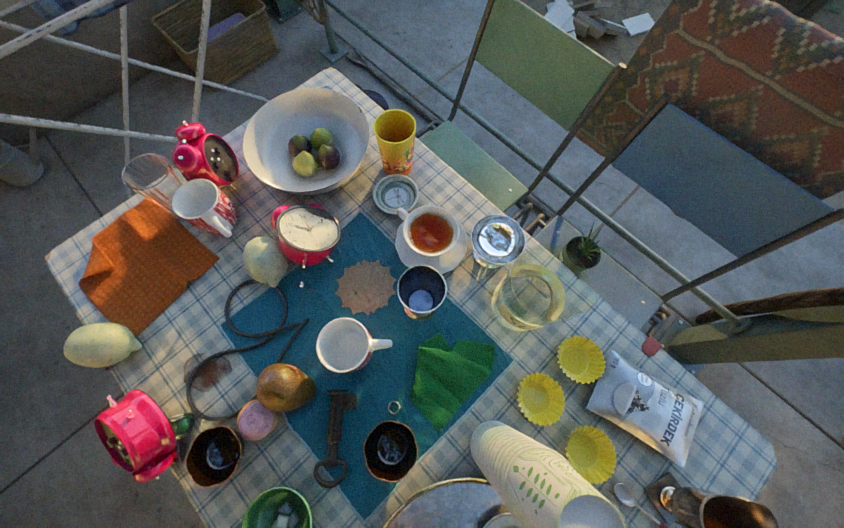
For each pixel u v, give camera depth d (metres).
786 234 0.688
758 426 1.238
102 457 1.212
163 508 1.159
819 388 1.279
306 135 0.768
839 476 1.183
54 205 1.561
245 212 0.711
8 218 1.539
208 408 0.582
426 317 0.628
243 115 1.735
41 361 1.326
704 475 0.546
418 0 2.020
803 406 1.258
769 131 0.660
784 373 1.297
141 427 0.486
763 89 0.633
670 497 0.501
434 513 0.527
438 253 0.616
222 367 0.605
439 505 0.531
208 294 0.651
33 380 1.302
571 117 0.866
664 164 0.772
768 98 0.634
